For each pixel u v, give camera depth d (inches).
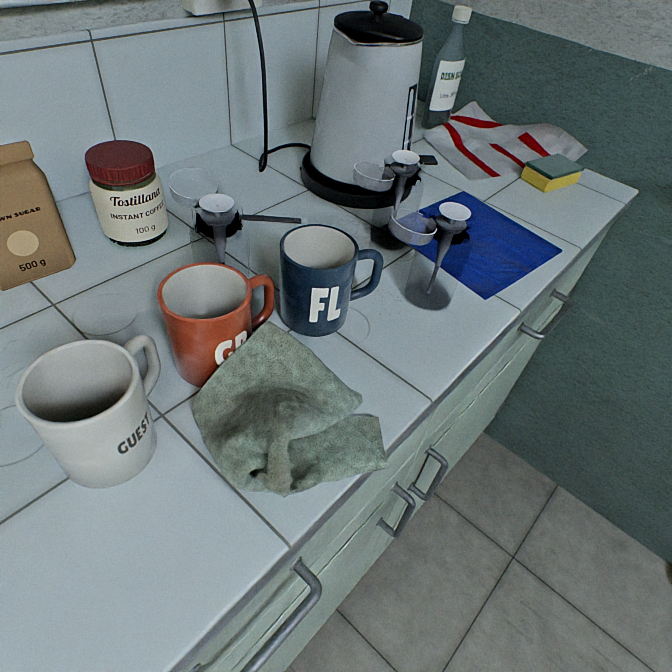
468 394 28.41
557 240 27.82
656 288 36.14
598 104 32.73
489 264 25.41
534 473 54.09
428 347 20.74
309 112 35.76
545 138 35.94
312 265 21.05
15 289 20.62
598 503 50.76
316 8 31.01
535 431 51.66
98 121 24.66
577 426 47.56
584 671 41.15
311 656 39.88
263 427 14.50
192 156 30.14
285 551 14.36
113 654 12.11
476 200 30.03
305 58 32.62
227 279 17.58
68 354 14.18
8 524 13.99
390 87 24.06
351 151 26.07
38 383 13.71
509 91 36.17
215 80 28.40
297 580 20.39
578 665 41.41
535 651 41.82
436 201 29.51
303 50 32.11
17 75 21.00
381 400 18.50
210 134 30.24
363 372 19.39
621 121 32.33
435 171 32.27
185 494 15.15
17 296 20.34
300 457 15.76
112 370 15.06
